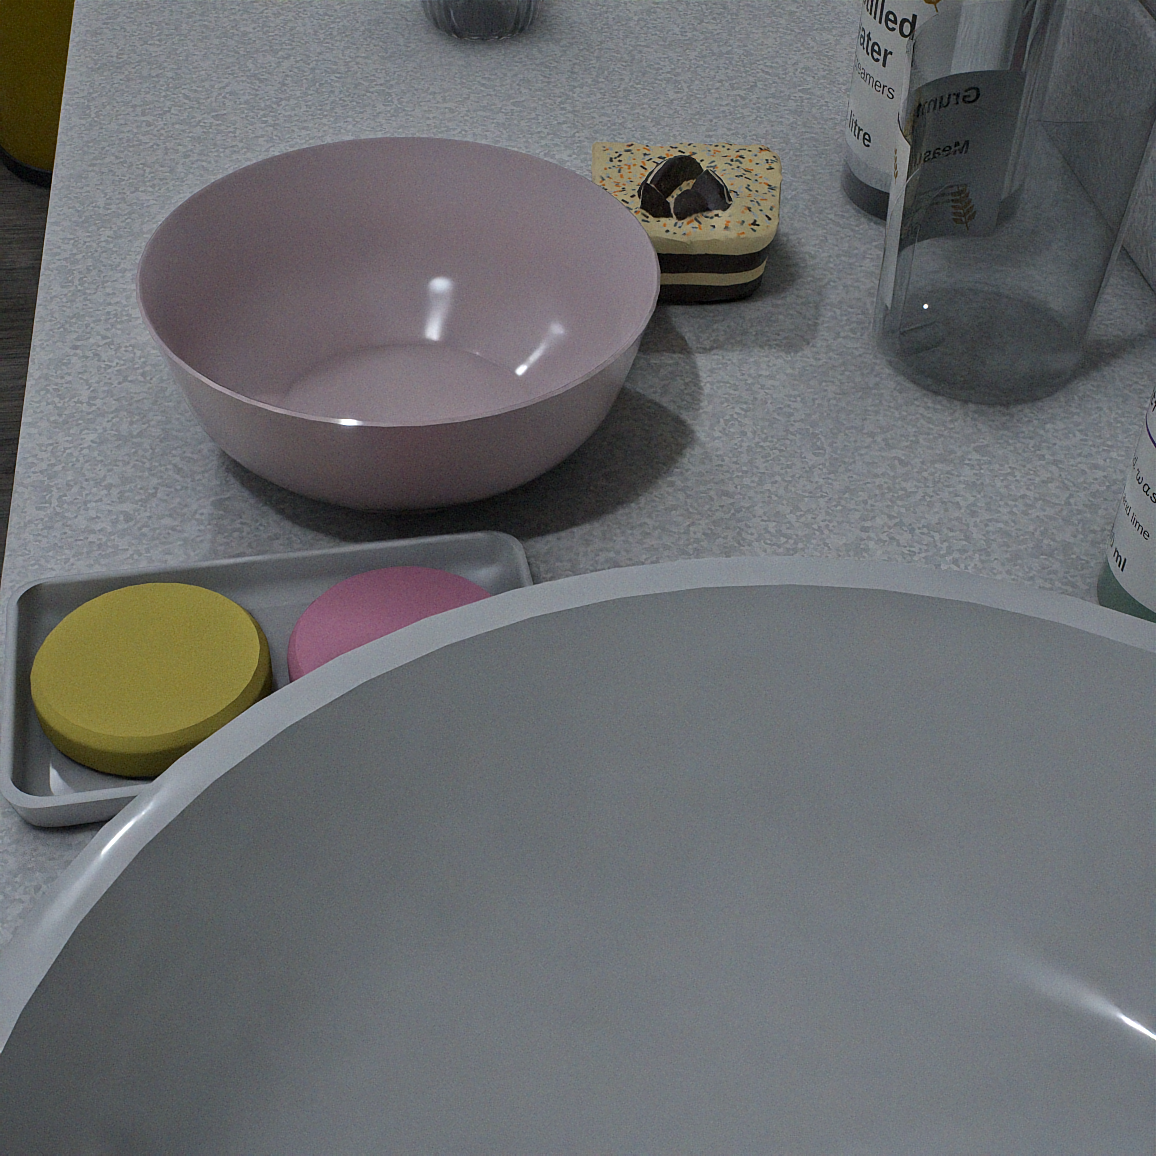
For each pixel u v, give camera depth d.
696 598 0.450
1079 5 0.827
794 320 0.755
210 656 0.570
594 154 0.772
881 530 0.658
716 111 0.884
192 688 0.560
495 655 0.440
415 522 0.654
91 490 0.661
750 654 0.461
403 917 0.460
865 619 0.455
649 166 0.765
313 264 0.721
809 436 0.697
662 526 0.656
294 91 0.887
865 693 0.468
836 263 0.788
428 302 0.729
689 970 0.481
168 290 0.659
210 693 0.558
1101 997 0.471
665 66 0.917
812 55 0.931
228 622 0.581
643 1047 0.466
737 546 0.649
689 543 0.650
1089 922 0.475
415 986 0.464
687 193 0.736
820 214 0.817
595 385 0.609
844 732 0.475
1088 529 0.662
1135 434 0.704
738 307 0.760
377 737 0.432
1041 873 0.477
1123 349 0.746
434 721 0.440
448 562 0.625
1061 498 0.674
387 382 0.706
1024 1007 0.474
